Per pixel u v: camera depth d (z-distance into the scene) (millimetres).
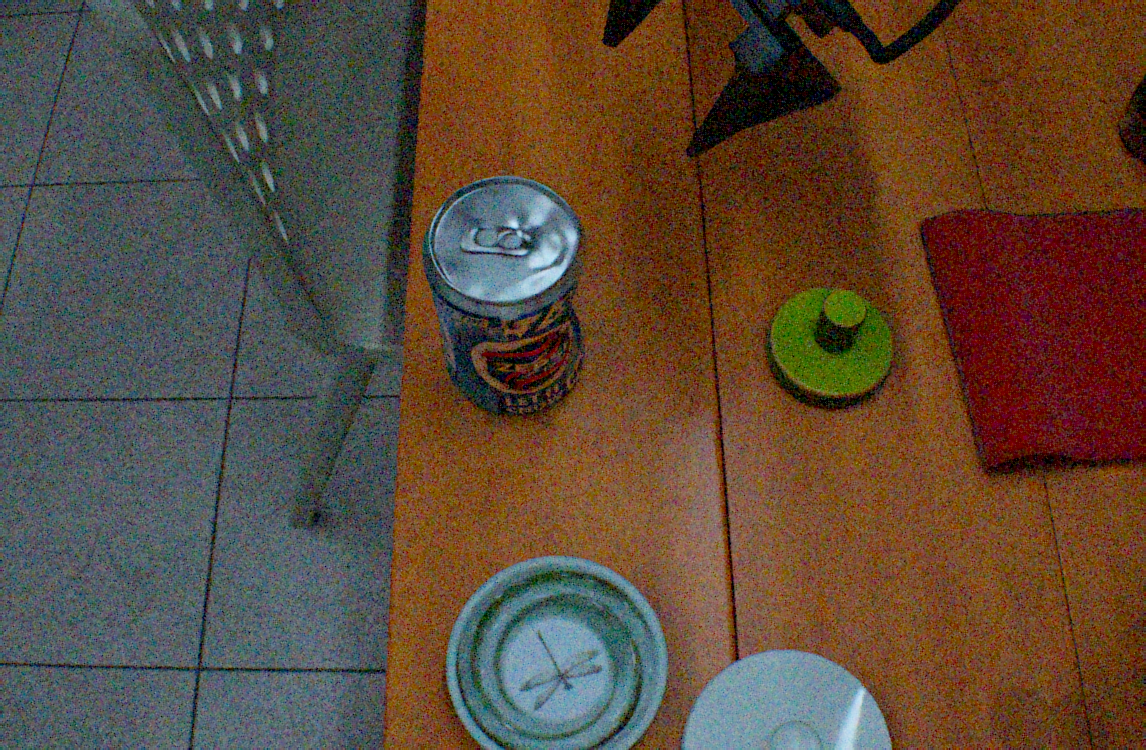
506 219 493
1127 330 586
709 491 551
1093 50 686
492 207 496
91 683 1225
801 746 466
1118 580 528
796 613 523
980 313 579
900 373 581
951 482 553
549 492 551
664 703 504
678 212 627
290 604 1271
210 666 1236
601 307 599
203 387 1398
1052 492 550
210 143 687
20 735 1195
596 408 572
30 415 1379
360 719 1211
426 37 688
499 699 495
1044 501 548
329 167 970
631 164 642
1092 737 494
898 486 552
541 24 692
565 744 485
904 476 554
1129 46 689
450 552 537
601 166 642
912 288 605
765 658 503
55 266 1481
